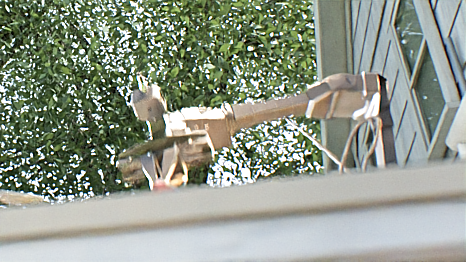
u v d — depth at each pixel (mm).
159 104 1273
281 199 617
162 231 637
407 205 602
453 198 596
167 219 631
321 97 1349
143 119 1298
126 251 636
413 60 5958
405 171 606
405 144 6591
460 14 4867
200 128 1368
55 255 648
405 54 6104
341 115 1409
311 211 615
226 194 630
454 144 3852
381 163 1310
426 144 5748
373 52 7298
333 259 605
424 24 5376
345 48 8425
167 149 1272
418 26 5715
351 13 8101
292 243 608
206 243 624
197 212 628
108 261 635
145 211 639
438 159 5544
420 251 592
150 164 1236
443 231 587
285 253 605
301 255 602
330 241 602
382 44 6972
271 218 622
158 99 1266
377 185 606
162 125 1297
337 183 614
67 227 647
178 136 1275
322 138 8934
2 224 662
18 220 661
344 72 8534
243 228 623
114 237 644
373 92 1331
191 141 1348
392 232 595
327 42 8421
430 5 5430
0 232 659
